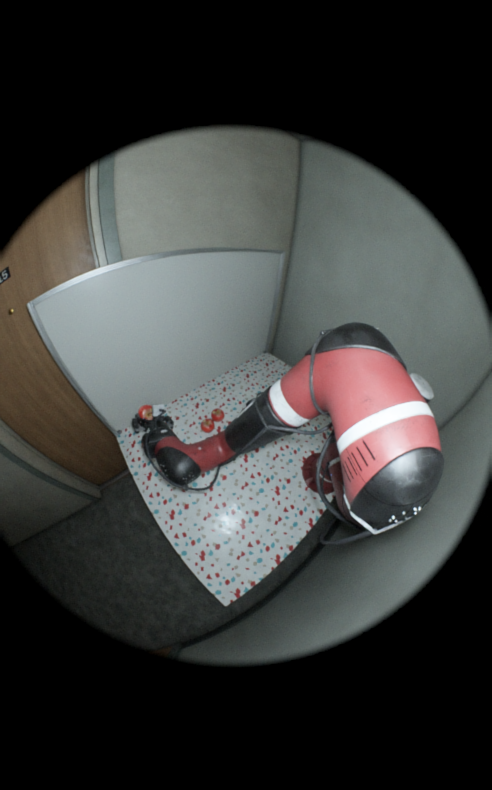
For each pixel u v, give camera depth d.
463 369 0.383
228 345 1.024
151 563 0.863
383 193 0.253
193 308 0.713
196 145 0.201
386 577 0.260
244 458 0.770
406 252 0.398
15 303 0.279
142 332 0.624
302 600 0.490
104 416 0.713
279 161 0.367
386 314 0.677
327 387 0.175
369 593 0.250
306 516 0.587
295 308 1.146
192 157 0.251
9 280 0.203
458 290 0.255
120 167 0.166
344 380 0.148
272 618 0.454
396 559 0.299
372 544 0.518
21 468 0.493
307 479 0.684
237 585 0.410
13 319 0.304
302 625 0.294
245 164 0.351
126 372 0.678
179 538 0.527
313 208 0.604
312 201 0.572
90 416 0.846
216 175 0.364
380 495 0.087
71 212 0.229
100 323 0.486
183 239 0.533
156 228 0.440
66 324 0.397
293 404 0.240
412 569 0.185
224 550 0.506
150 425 0.495
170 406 0.963
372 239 0.499
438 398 0.570
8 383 0.389
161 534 1.033
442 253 0.227
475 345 0.275
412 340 0.612
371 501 0.095
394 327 0.672
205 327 0.826
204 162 0.290
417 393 0.097
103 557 0.804
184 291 0.632
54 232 0.239
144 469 0.710
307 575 0.706
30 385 0.494
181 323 0.722
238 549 0.510
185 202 0.415
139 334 0.620
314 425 0.895
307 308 1.071
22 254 0.189
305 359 0.225
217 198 0.459
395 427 0.092
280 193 0.551
